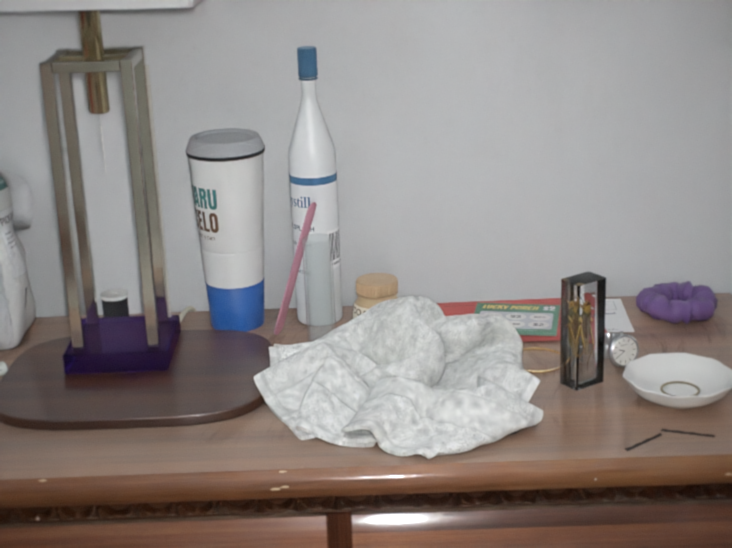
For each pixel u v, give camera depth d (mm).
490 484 1212
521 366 1389
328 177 1494
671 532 1264
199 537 1266
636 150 1576
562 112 1560
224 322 1535
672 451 1222
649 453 1219
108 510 1242
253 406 1333
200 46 1531
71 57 1349
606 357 1407
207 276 1527
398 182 1586
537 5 1518
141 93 1399
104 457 1250
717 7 1521
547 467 1211
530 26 1526
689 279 1630
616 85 1550
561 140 1571
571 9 1520
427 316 1396
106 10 1516
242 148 1461
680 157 1579
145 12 1517
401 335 1358
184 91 1548
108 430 1305
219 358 1438
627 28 1528
